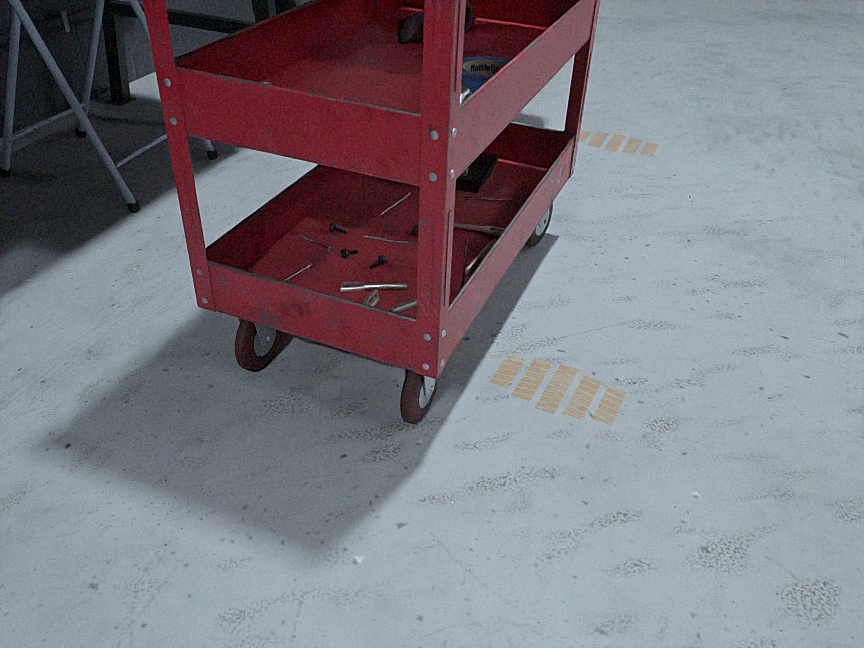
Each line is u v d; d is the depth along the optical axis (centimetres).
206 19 203.3
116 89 229.0
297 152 97.0
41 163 196.2
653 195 191.4
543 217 164.1
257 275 112.2
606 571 101.0
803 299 155.1
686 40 303.5
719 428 123.8
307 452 116.9
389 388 129.4
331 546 103.0
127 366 132.1
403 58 131.2
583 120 231.0
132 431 119.4
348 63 128.2
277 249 134.9
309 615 94.6
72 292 149.7
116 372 130.7
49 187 185.5
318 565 100.5
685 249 170.1
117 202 180.3
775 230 178.4
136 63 246.7
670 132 225.3
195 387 128.2
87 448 116.3
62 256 160.3
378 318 106.7
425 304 101.4
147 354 134.9
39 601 95.1
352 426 121.7
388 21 149.8
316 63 127.7
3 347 135.3
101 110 226.5
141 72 249.8
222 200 182.6
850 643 93.6
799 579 100.9
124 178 190.6
